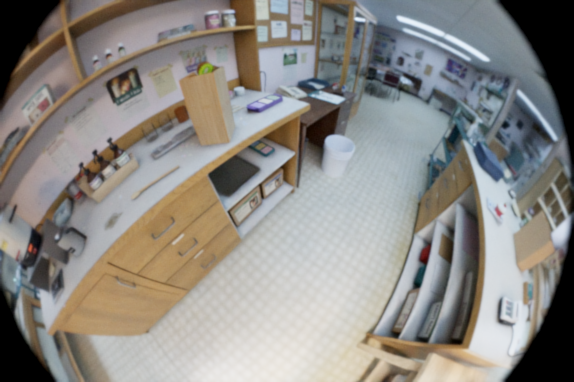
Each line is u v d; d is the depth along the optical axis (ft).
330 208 4.885
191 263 2.738
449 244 2.568
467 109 6.142
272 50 3.562
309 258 3.987
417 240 3.686
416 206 4.793
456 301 1.270
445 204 2.766
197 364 2.244
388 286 3.343
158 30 1.452
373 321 2.853
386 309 2.766
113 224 1.327
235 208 3.661
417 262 3.303
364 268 3.721
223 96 1.730
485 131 5.354
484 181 1.657
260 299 3.384
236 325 2.979
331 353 2.501
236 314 3.144
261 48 3.293
